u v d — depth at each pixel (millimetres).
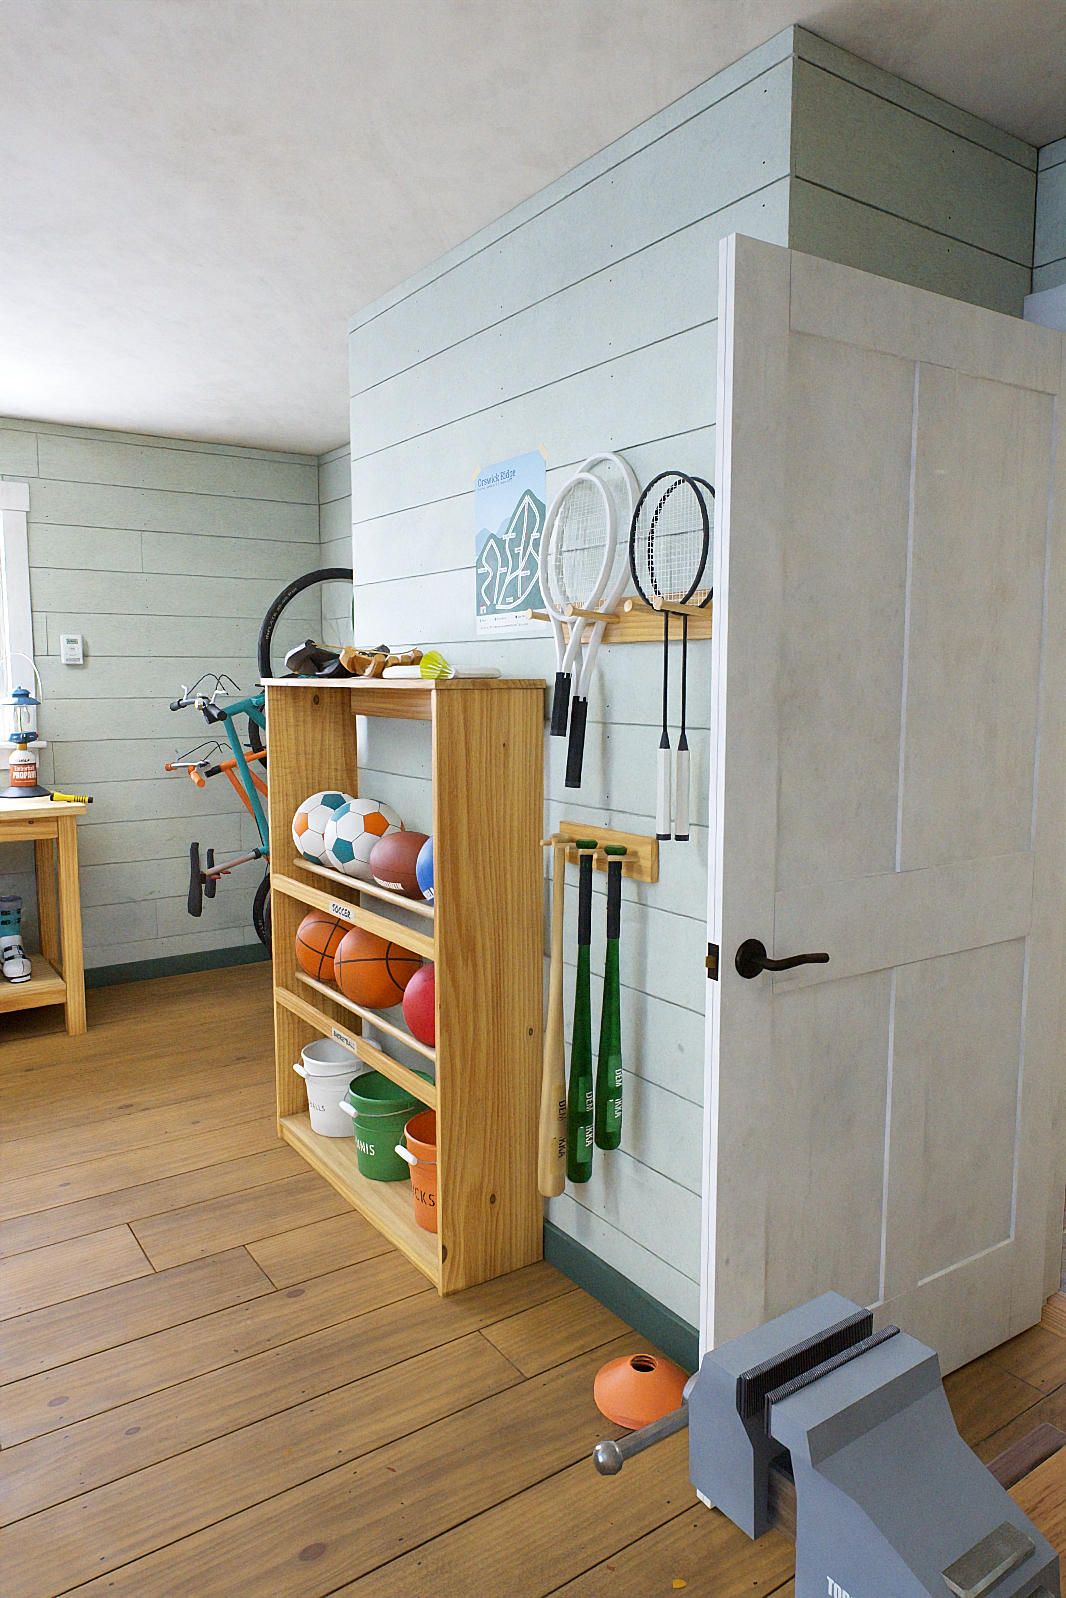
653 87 1882
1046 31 1719
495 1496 1779
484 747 2275
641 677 2104
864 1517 492
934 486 1801
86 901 4631
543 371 2310
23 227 2467
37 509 4379
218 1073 3670
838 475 1687
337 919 2955
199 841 4892
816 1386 534
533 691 2335
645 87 1882
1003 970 2060
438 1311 2297
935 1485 512
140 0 1637
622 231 2066
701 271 1897
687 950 2043
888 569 1772
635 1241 2240
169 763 4782
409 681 2271
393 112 1964
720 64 1811
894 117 1849
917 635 1813
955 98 1919
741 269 1526
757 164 1774
